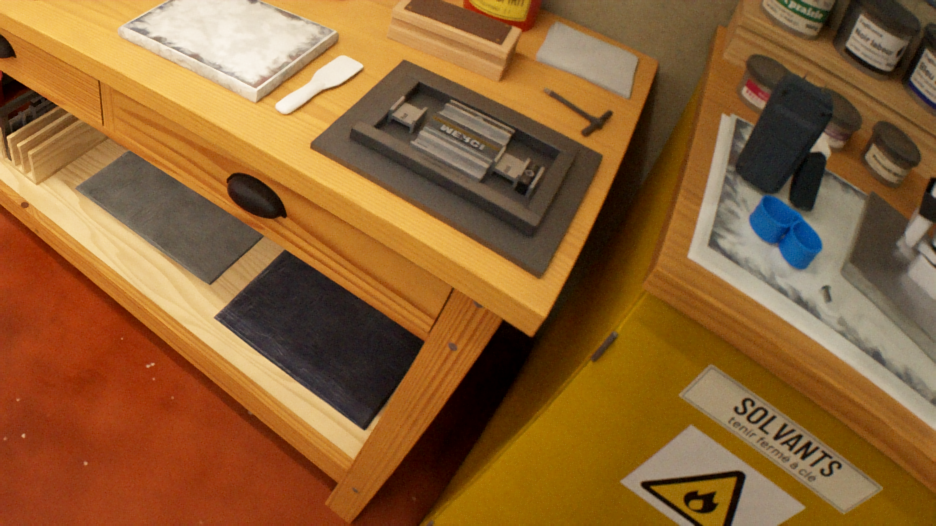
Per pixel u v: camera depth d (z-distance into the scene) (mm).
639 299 481
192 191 1566
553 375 717
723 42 638
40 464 1304
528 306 541
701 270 418
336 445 1063
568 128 703
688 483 484
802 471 359
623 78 750
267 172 768
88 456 1304
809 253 363
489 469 751
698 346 435
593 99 735
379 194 675
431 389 753
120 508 1212
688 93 761
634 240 674
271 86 822
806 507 359
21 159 1653
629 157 897
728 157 485
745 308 381
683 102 774
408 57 851
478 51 791
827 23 528
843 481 319
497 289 565
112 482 1255
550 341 974
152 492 1227
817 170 391
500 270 576
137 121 1001
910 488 254
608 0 813
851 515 313
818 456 342
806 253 366
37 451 1327
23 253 1743
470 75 804
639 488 545
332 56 873
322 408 1120
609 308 599
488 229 603
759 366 383
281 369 1192
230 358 1230
